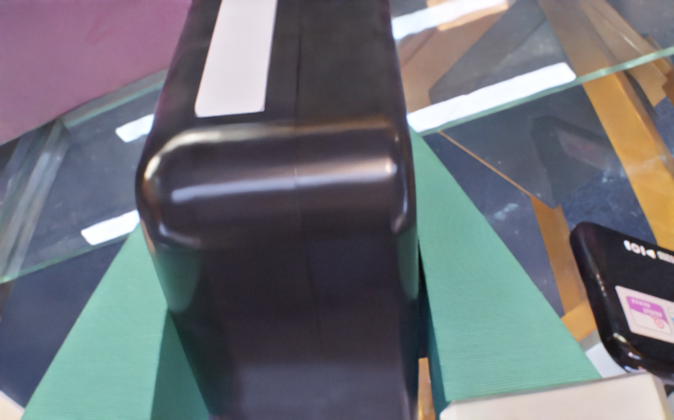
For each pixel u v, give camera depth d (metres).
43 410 0.083
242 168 0.078
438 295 0.090
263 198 0.078
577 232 0.196
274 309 0.087
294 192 0.078
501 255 0.094
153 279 0.099
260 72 0.088
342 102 0.082
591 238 0.193
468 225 0.099
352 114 0.080
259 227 0.079
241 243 0.080
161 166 0.080
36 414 0.083
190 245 0.080
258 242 0.080
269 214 0.078
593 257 0.187
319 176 0.077
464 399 0.075
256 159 0.078
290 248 0.080
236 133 0.080
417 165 0.111
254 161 0.078
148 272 0.100
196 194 0.078
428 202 0.104
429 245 0.097
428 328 0.098
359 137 0.078
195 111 0.084
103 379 0.086
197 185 0.078
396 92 0.084
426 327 0.103
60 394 0.085
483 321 0.086
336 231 0.079
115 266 0.102
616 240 0.198
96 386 0.085
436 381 0.092
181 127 0.082
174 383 0.093
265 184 0.078
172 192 0.079
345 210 0.078
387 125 0.079
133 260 0.102
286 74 0.088
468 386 0.079
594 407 0.070
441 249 0.096
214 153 0.079
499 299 0.088
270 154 0.078
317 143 0.078
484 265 0.093
